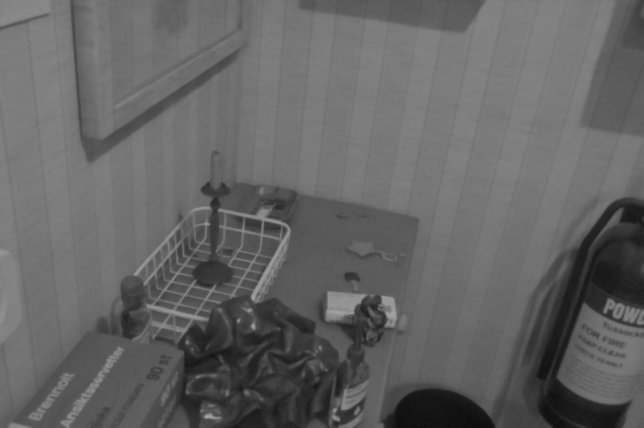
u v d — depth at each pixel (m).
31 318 0.655
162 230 0.948
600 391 1.094
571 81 1.048
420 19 1.059
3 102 0.548
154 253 0.887
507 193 1.156
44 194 0.634
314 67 1.135
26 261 0.627
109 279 0.810
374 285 0.980
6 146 0.563
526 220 1.171
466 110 1.108
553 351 1.143
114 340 0.715
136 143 0.809
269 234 1.082
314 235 1.094
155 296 0.898
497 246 1.206
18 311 0.566
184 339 0.747
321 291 0.952
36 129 0.601
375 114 1.148
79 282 0.737
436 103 1.114
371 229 1.132
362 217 1.168
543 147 1.105
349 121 1.164
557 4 1.003
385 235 1.119
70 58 0.632
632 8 0.982
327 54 1.120
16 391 0.654
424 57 1.084
